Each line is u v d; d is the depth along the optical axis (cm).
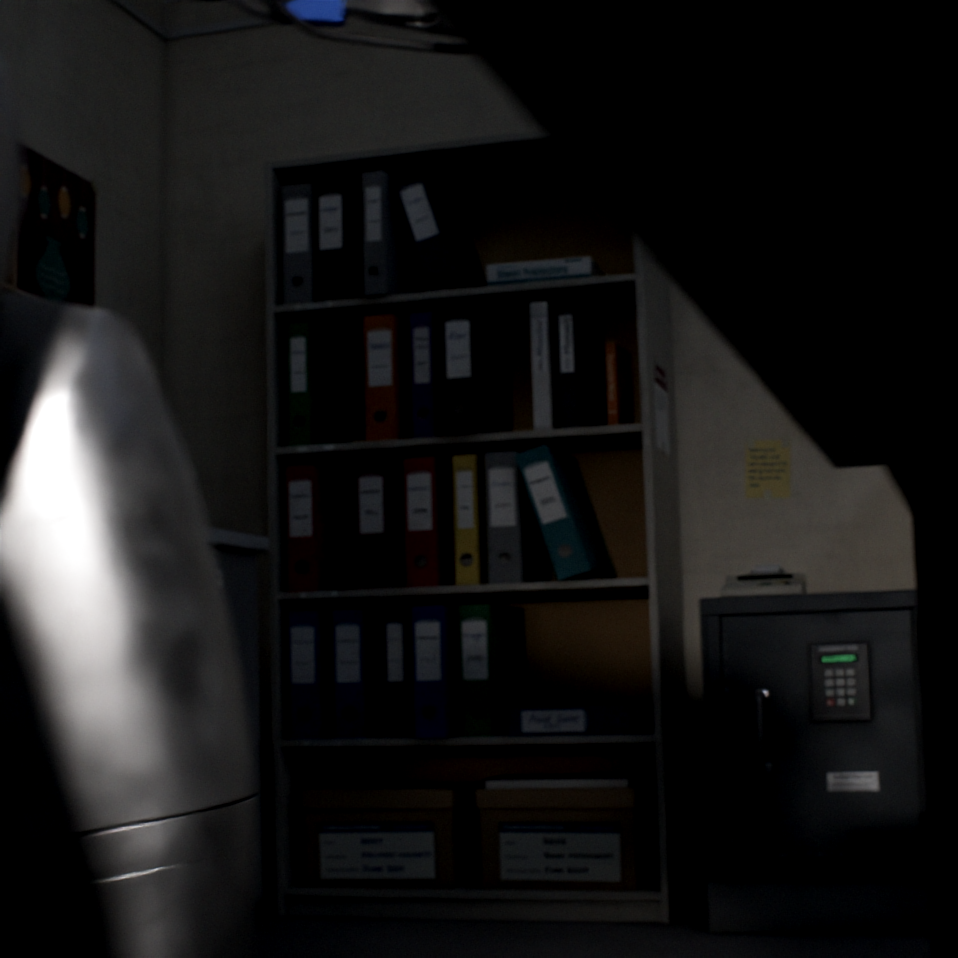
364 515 394.3
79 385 45.7
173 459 49.3
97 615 44.4
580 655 406.5
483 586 383.0
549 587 378.7
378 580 391.5
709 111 19.5
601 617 406.1
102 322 47.9
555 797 374.7
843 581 393.8
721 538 403.0
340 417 419.9
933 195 43.7
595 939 343.6
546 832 374.4
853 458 100.0
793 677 346.4
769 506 400.6
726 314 58.2
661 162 40.4
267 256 407.2
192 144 455.1
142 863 44.1
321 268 404.4
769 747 346.2
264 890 408.3
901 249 26.3
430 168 413.7
